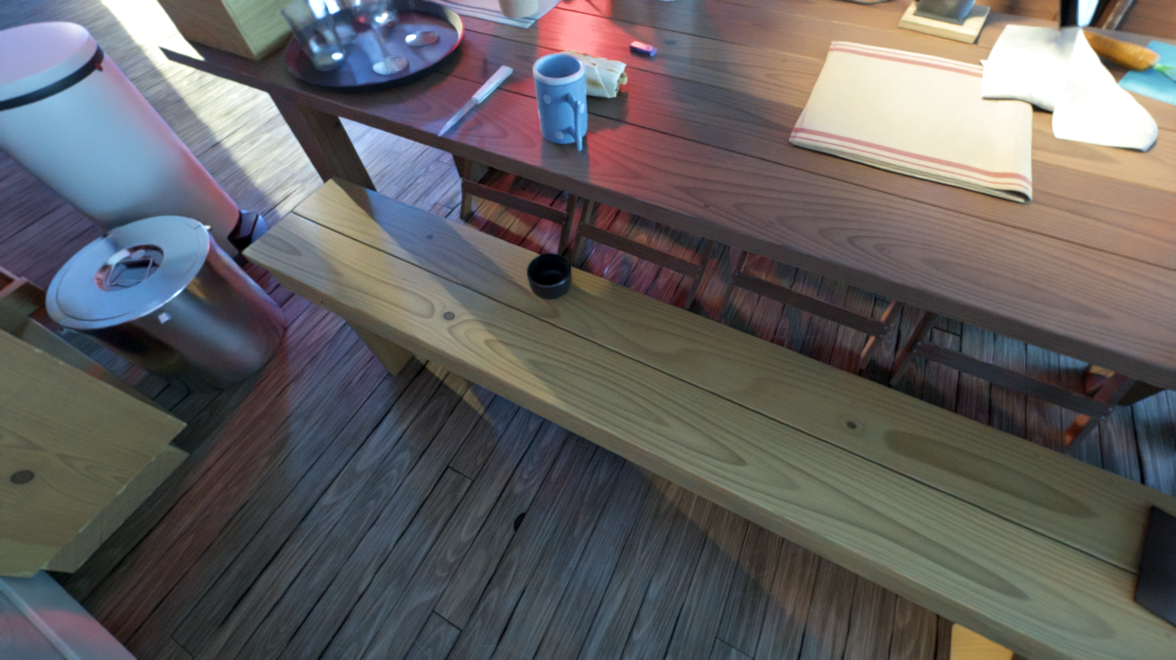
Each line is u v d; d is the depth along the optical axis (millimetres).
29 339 1384
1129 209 618
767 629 998
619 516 1137
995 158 673
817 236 612
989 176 652
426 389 1352
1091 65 705
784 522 723
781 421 794
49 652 900
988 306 541
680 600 1034
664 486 1173
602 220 1714
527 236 1683
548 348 891
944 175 656
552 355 882
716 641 990
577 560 1087
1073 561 660
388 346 1298
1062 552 667
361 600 1057
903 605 1013
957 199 641
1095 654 601
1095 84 704
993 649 861
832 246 601
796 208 643
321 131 1186
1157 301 536
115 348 1150
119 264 1195
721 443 775
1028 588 644
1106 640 609
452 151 784
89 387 1005
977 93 768
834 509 711
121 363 1442
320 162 1259
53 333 1411
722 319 1449
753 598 1031
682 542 1100
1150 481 1137
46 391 941
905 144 701
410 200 1816
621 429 795
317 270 1026
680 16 974
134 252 1216
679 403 818
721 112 776
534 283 910
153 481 1204
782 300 1359
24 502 976
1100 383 1233
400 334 948
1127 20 942
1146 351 501
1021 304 540
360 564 1099
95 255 1197
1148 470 1151
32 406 930
